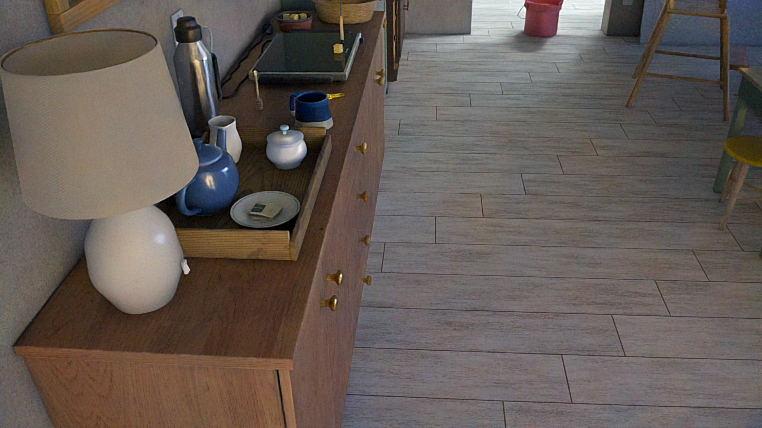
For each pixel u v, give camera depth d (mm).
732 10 4648
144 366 1019
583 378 1992
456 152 3323
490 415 1877
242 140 1565
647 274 2429
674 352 2077
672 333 2153
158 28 1529
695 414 1860
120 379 1040
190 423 1084
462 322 2223
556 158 3249
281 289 1114
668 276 2416
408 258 2546
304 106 1629
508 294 2346
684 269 2450
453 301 2318
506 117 3689
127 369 1026
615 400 1914
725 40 3470
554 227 2715
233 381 1022
